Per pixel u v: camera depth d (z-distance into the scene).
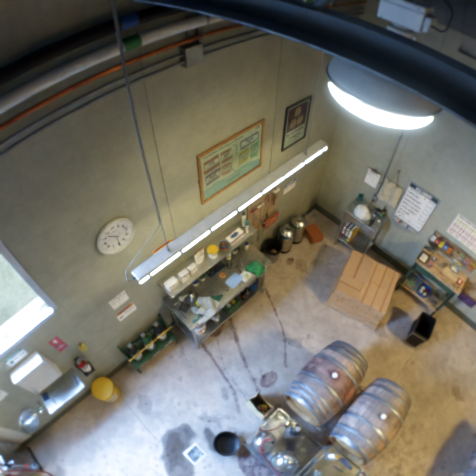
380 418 3.306
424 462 3.739
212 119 2.915
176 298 4.265
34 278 2.458
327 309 5.174
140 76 2.101
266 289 5.374
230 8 0.489
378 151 4.541
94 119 2.059
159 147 2.672
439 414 4.130
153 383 4.464
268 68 2.985
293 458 3.294
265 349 4.796
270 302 5.241
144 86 2.188
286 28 0.434
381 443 3.209
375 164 4.721
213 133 3.046
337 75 1.287
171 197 3.183
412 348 4.764
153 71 2.150
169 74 2.266
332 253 5.794
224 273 4.459
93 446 3.878
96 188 2.444
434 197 4.231
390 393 3.504
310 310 5.164
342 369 3.663
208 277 4.453
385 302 4.687
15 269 2.240
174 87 2.381
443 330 4.920
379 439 3.206
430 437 3.943
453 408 4.162
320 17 0.394
